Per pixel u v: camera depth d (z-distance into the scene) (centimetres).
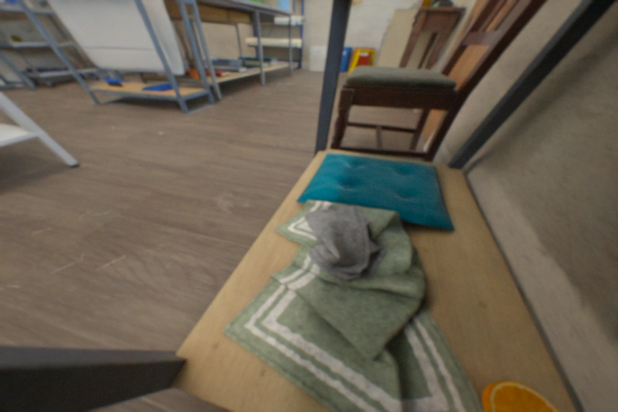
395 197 51.2
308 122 164.4
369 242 40.7
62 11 148.9
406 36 218.1
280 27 411.6
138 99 208.3
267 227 47.9
